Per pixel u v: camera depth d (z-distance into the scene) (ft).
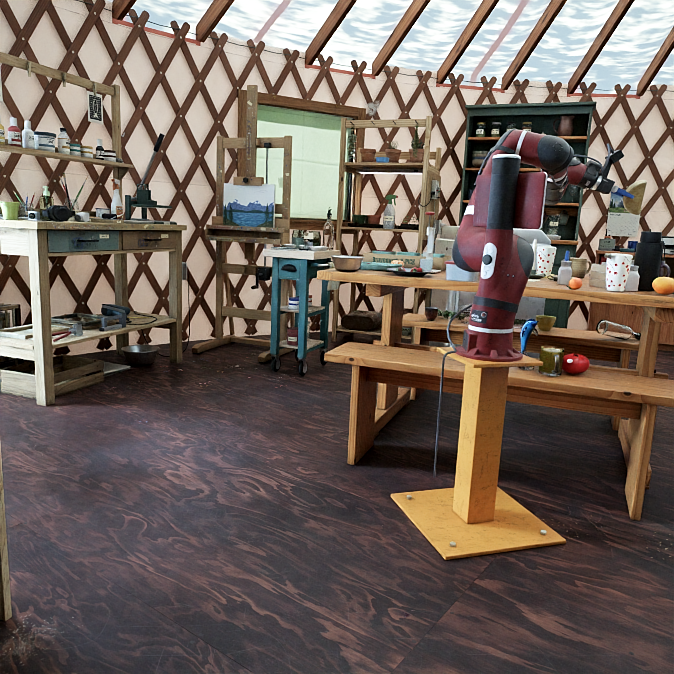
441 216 17.877
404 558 5.753
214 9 13.303
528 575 5.563
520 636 4.721
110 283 13.580
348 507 6.735
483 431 6.219
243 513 6.489
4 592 4.584
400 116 16.962
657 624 4.943
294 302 12.268
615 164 17.894
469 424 6.306
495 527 6.343
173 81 13.921
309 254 11.667
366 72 16.600
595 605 5.158
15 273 11.942
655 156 17.785
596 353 10.065
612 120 17.765
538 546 6.055
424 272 8.122
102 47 12.702
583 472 8.024
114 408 9.780
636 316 16.973
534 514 6.769
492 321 5.958
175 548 5.747
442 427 9.575
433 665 4.366
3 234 9.514
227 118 14.923
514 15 14.838
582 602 5.192
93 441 8.333
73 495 6.725
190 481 7.214
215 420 9.422
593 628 4.856
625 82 17.469
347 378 12.339
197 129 14.506
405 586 5.307
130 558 5.546
